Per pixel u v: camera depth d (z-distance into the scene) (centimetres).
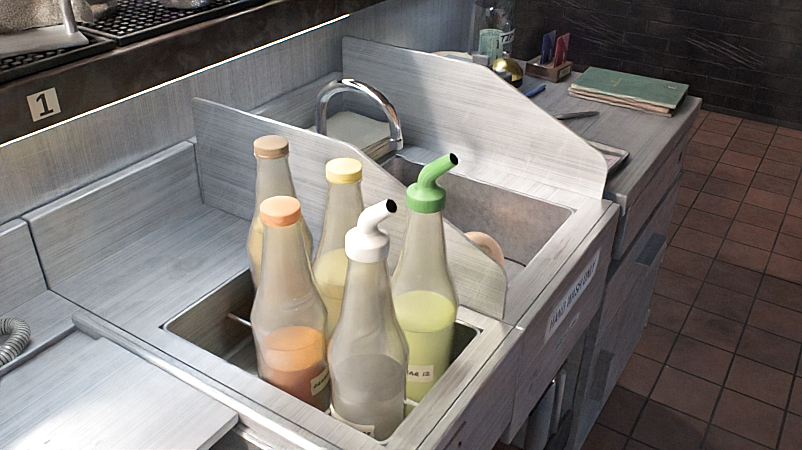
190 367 78.0
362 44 122.2
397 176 123.6
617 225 120.4
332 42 126.2
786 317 210.9
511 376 85.0
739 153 305.5
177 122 101.3
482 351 80.5
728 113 340.2
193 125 104.1
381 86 124.0
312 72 123.9
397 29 142.9
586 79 148.4
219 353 93.9
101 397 71.1
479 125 116.5
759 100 330.4
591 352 129.7
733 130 326.0
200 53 85.4
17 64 69.7
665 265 232.9
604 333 133.1
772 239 247.4
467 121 117.4
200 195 106.6
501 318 85.2
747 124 332.1
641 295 159.5
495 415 84.2
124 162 95.6
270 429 68.1
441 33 158.7
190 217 104.1
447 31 160.8
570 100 145.3
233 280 91.8
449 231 83.6
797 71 316.4
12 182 82.8
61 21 77.3
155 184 98.5
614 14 349.1
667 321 208.4
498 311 85.0
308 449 66.0
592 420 153.4
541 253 97.6
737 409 179.3
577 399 136.5
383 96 102.7
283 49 115.8
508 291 90.2
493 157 117.8
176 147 101.0
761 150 308.4
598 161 107.8
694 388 185.3
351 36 123.3
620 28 350.4
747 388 185.6
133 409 69.8
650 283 166.2
